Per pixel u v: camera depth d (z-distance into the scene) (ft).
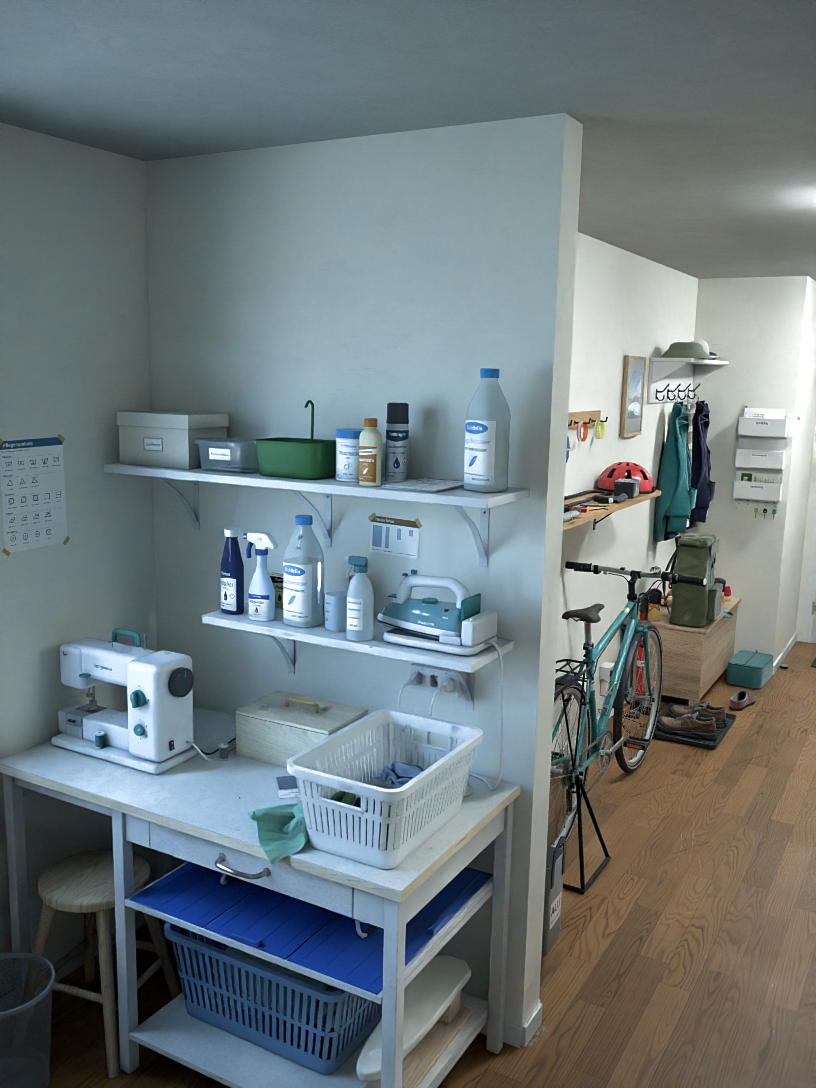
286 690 9.471
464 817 7.603
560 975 9.748
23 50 6.153
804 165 8.971
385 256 8.266
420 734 8.775
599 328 14.621
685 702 18.020
